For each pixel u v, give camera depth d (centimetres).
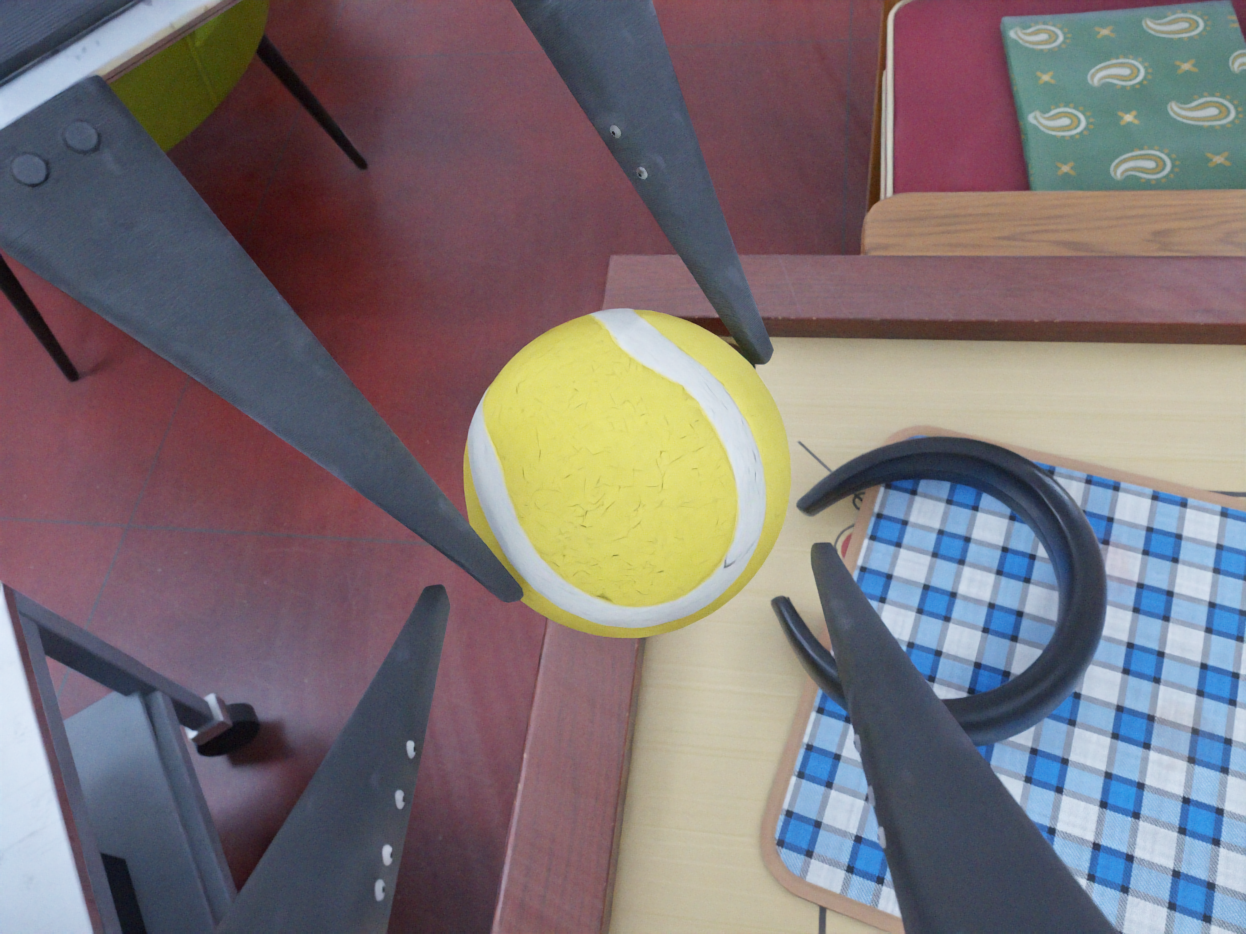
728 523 18.3
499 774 109.9
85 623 127.1
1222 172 86.6
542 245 148.2
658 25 18.5
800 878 44.6
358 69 175.3
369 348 143.1
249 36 135.0
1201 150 88.1
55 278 14.4
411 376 139.4
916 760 13.0
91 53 14.5
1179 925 41.6
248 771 114.2
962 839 11.9
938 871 11.6
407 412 136.4
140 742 94.2
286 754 114.6
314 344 16.2
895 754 13.2
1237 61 92.4
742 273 20.2
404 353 141.7
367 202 158.2
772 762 47.5
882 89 119.1
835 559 17.2
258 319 15.6
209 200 163.8
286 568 126.9
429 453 132.5
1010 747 46.0
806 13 165.6
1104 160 89.2
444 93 168.7
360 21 182.2
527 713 112.9
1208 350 55.1
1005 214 66.2
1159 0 101.2
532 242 148.8
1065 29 98.3
